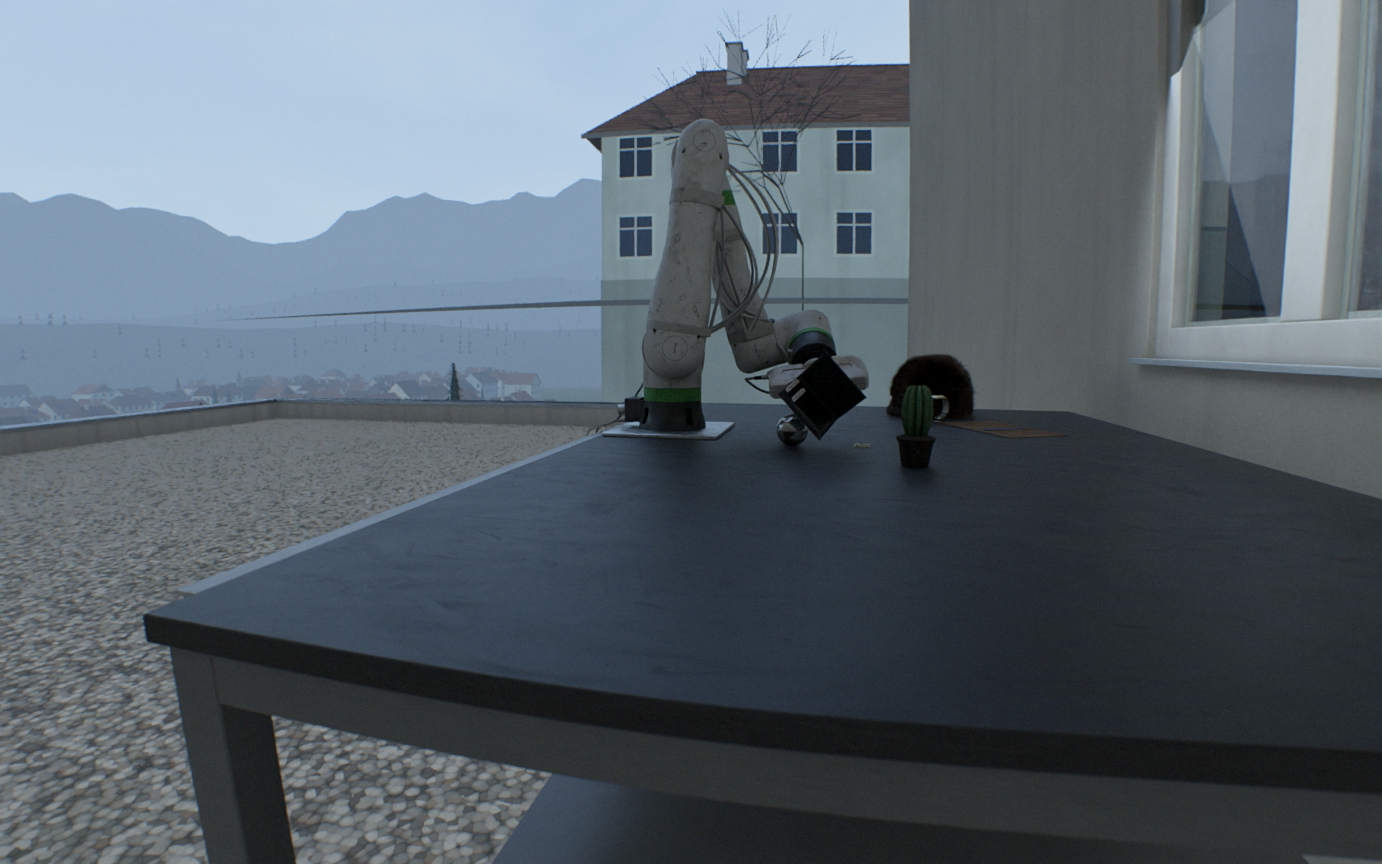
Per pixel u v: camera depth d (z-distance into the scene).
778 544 0.648
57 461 5.261
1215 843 0.308
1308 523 0.678
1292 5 2.533
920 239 5.968
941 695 0.354
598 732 0.379
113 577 2.525
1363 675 0.347
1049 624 0.442
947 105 4.481
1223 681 0.351
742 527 0.710
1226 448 1.265
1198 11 1.425
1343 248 1.008
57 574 2.534
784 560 0.598
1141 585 0.509
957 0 4.015
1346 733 0.293
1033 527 0.691
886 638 0.430
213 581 0.524
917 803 0.341
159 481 4.475
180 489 4.222
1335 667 0.359
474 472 4.955
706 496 0.858
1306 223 1.059
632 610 0.483
